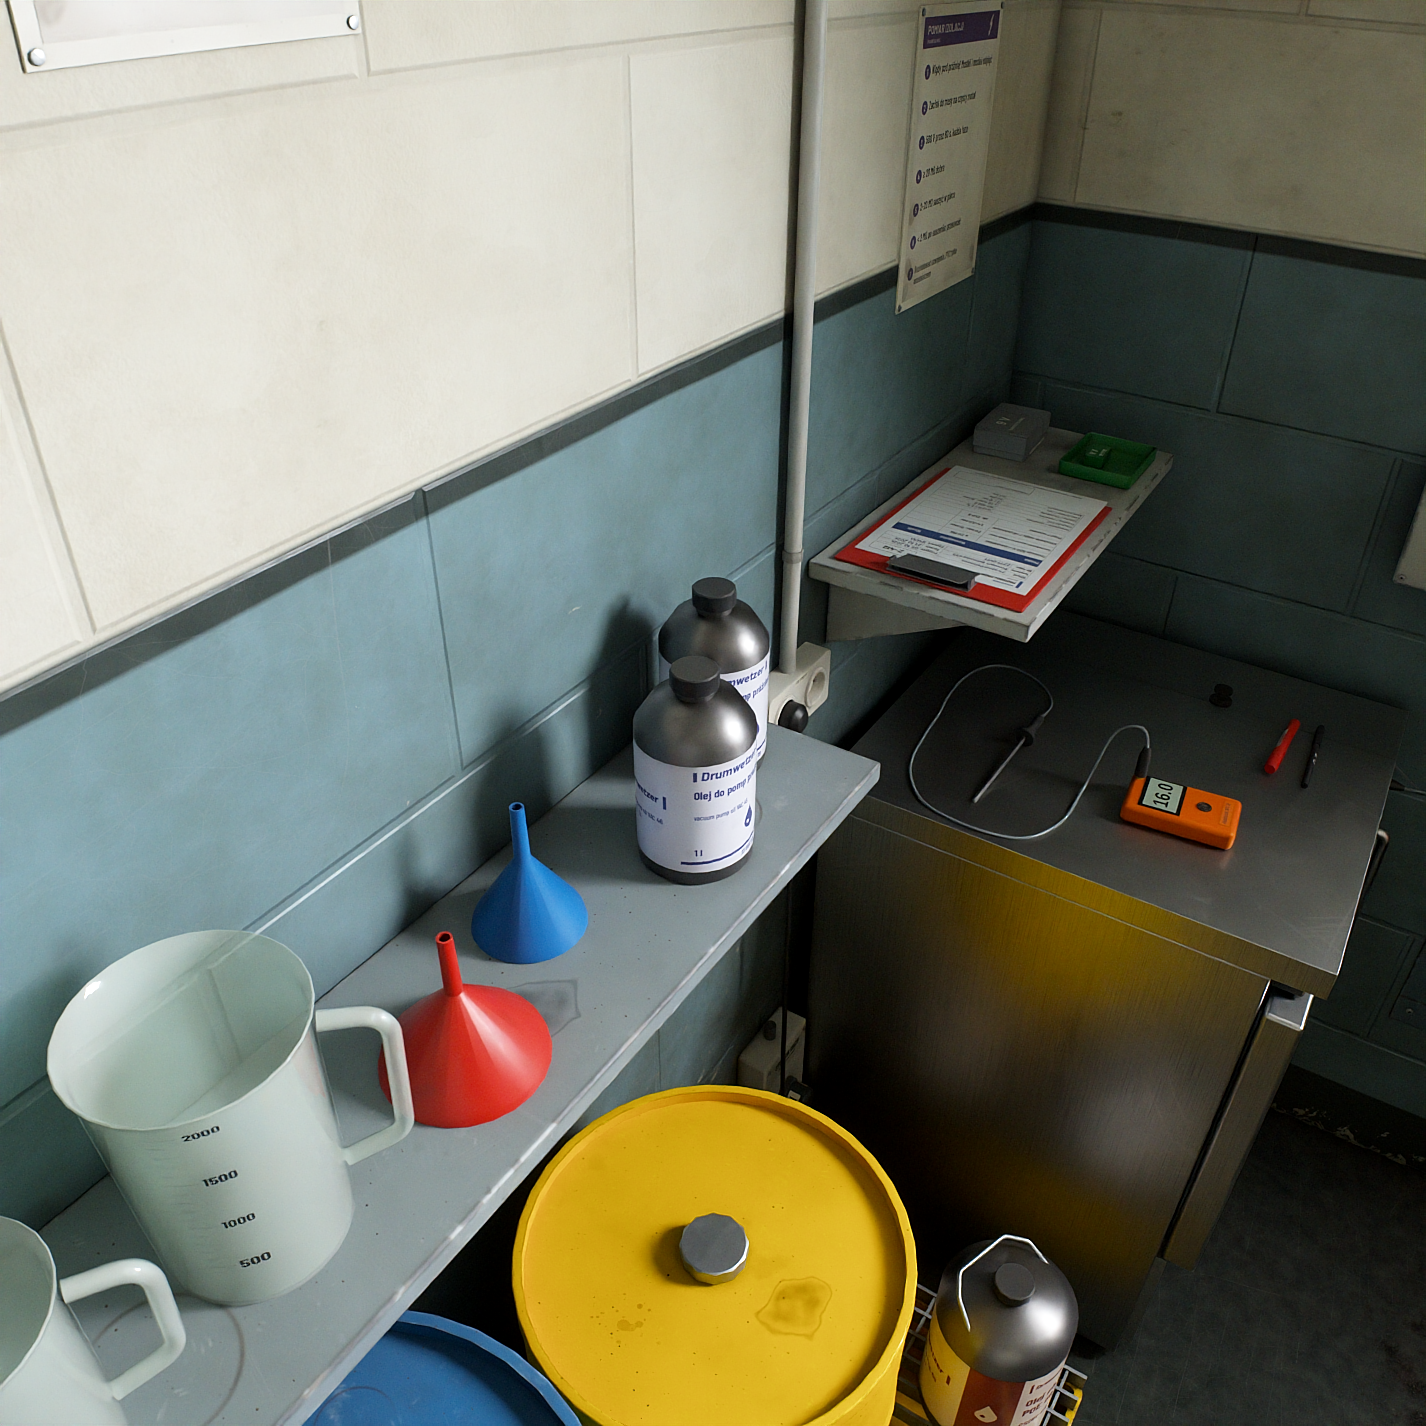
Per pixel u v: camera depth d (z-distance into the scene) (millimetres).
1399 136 1355
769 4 961
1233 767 1537
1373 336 1475
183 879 735
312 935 853
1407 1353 1765
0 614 580
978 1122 1668
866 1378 1002
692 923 949
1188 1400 1717
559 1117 795
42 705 616
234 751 738
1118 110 1515
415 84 690
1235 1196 2004
